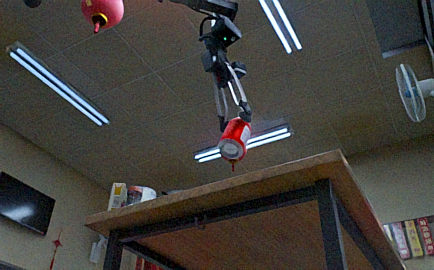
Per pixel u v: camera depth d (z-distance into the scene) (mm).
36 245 4450
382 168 4597
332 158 834
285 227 1090
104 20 3138
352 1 3184
